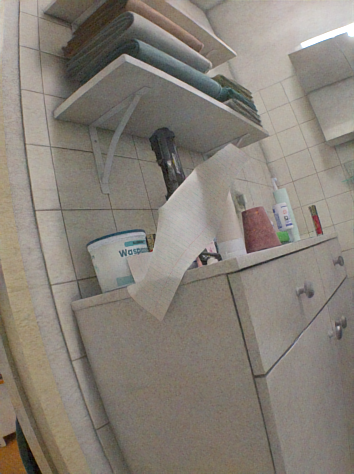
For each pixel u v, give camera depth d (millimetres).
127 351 577
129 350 574
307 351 603
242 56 1924
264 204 1677
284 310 550
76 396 602
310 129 1753
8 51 643
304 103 1749
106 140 855
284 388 481
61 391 579
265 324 476
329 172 1725
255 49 1868
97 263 633
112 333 593
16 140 634
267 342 468
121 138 907
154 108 823
